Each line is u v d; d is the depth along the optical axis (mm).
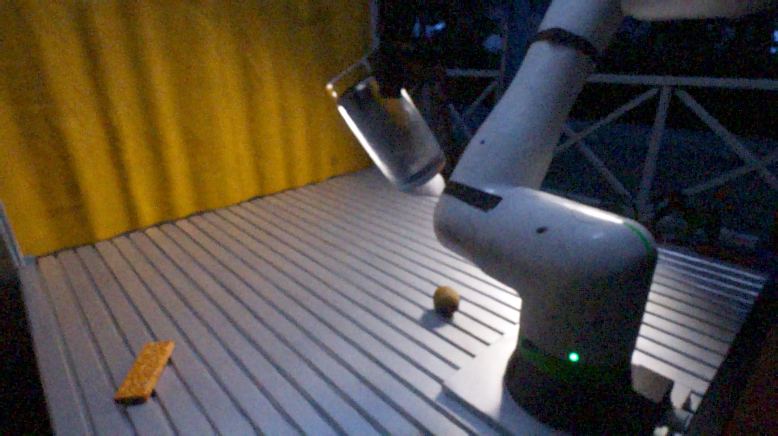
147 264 972
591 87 6538
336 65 1447
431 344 689
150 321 769
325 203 1312
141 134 1111
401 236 1084
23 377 1529
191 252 1021
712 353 651
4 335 1488
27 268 971
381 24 384
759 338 684
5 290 1482
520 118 602
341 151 1555
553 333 492
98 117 1040
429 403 588
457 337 703
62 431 554
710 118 2299
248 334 727
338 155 1552
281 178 1414
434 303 754
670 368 625
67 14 950
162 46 1087
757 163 2190
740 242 2329
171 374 644
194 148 1204
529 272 499
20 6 885
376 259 961
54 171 1004
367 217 1190
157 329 747
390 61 385
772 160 2145
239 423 557
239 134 1284
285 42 1291
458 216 600
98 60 1000
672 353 653
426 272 901
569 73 604
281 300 819
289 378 636
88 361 676
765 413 1420
